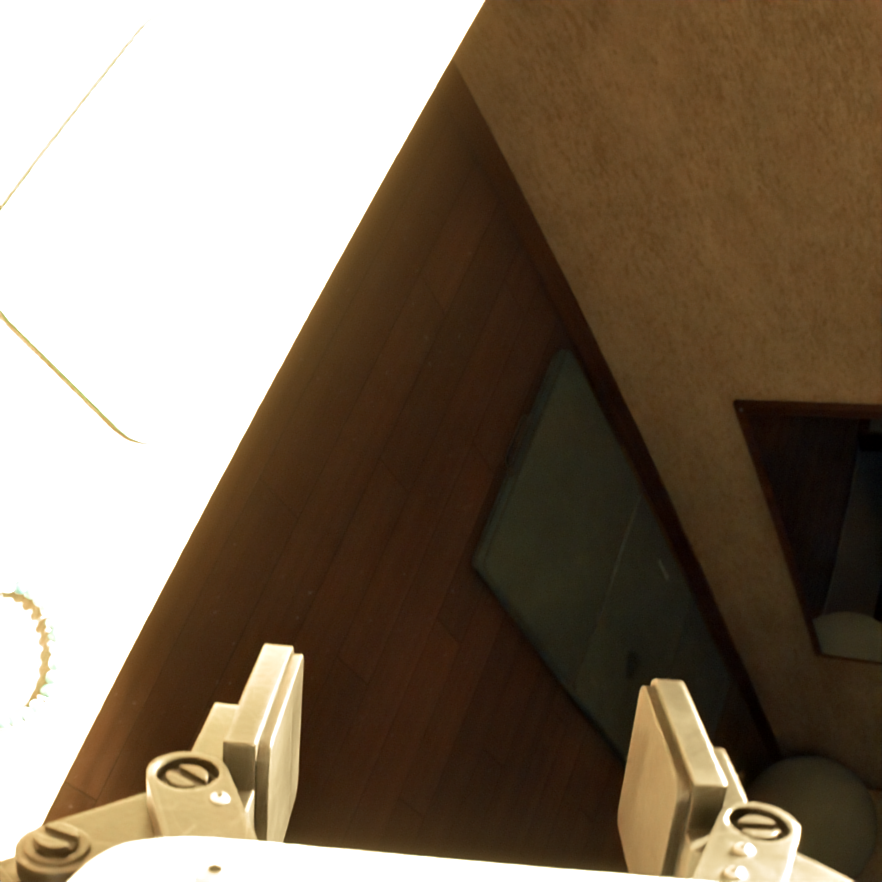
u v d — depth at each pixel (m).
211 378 0.505
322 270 0.561
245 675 1.726
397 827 2.119
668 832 0.158
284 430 1.748
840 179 1.792
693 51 1.697
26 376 0.422
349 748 1.967
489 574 2.245
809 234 1.937
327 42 0.546
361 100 0.573
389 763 2.075
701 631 3.339
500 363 2.271
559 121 1.962
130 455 0.470
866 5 1.474
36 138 0.412
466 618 2.252
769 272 2.070
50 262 0.423
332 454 1.851
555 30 1.779
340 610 1.908
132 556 0.476
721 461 2.703
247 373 0.524
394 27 0.590
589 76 1.839
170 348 0.480
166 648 1.583
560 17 1.750
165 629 1.579
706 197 1.973
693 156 1.899
